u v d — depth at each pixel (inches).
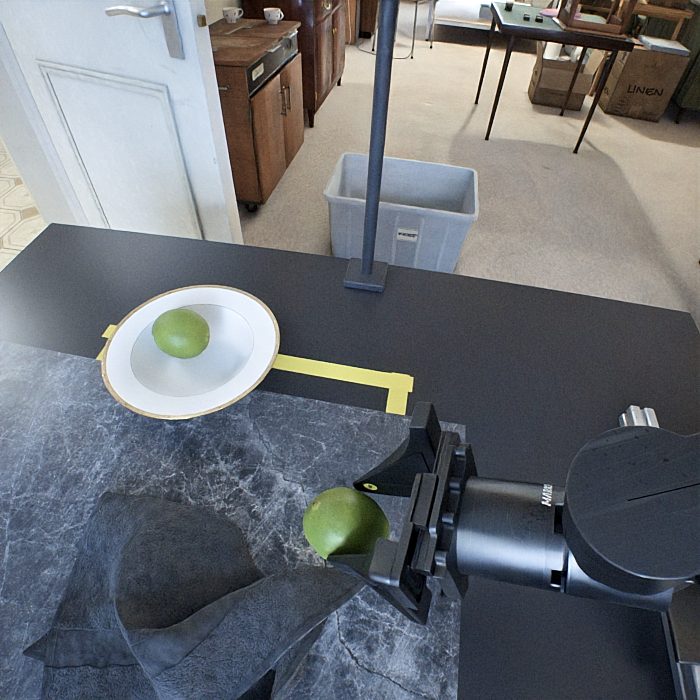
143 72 35.01
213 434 18.64
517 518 8.43
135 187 47.49
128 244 27.47
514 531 8.33
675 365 21.97
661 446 5.96
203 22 29.61
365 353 21.96
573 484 6.16
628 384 21.06
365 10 164.83
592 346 22.70
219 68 60.94
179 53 31.54
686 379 21.35
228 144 70.27
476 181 67.80
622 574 5.48
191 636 11.98
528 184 93.28
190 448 18.16
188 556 13.97
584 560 6.44
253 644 12.73
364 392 20.40
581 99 123.86
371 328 23.10
